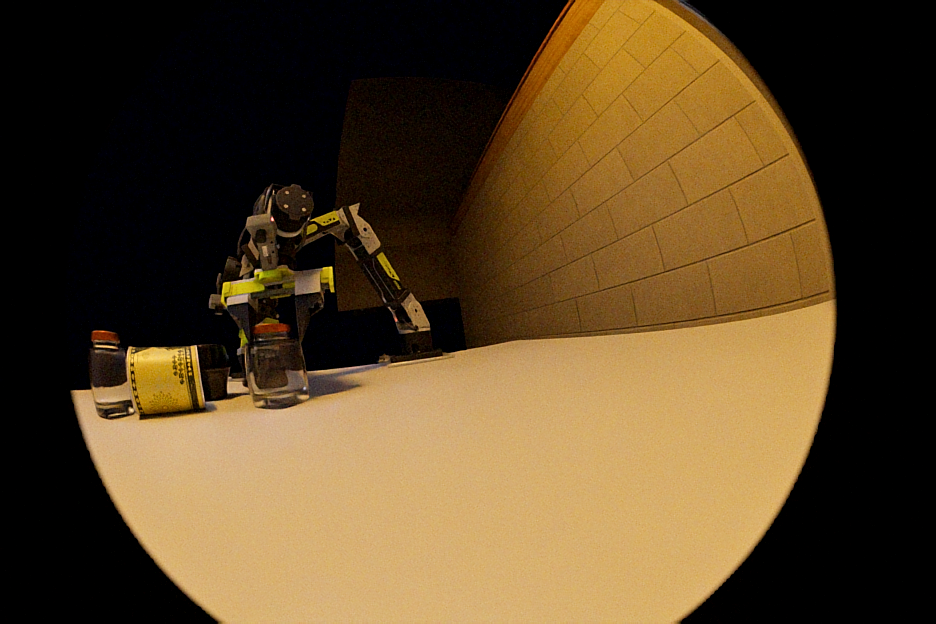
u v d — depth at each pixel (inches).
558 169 46.77
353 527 2.17
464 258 126.04
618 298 37.81
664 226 25.45
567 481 2.66
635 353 9.04
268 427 6.14
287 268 11.22
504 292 86.01
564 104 37.08
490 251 92.91
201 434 4.25
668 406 3.48
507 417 5.97
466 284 128.55
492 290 96.30
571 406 5.60
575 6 15.99
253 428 5.84
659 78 13.87
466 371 14.88
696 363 4.81
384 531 2.14
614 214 35.14
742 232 12.17
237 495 2.17
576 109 34.61
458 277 141.72
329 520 2.24
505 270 82.89
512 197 69.75
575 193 43.76
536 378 9.64
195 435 4.01
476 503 2.67
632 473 2.20
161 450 2.15
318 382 17.12
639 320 33.31
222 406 8.26
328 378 19.27
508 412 6.34
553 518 1.98
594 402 5.37
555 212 51.84
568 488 2.49
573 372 9.10
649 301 30.84
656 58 11.47
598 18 14.26
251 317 10.30
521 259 71.34
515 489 2.83
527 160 57.44
